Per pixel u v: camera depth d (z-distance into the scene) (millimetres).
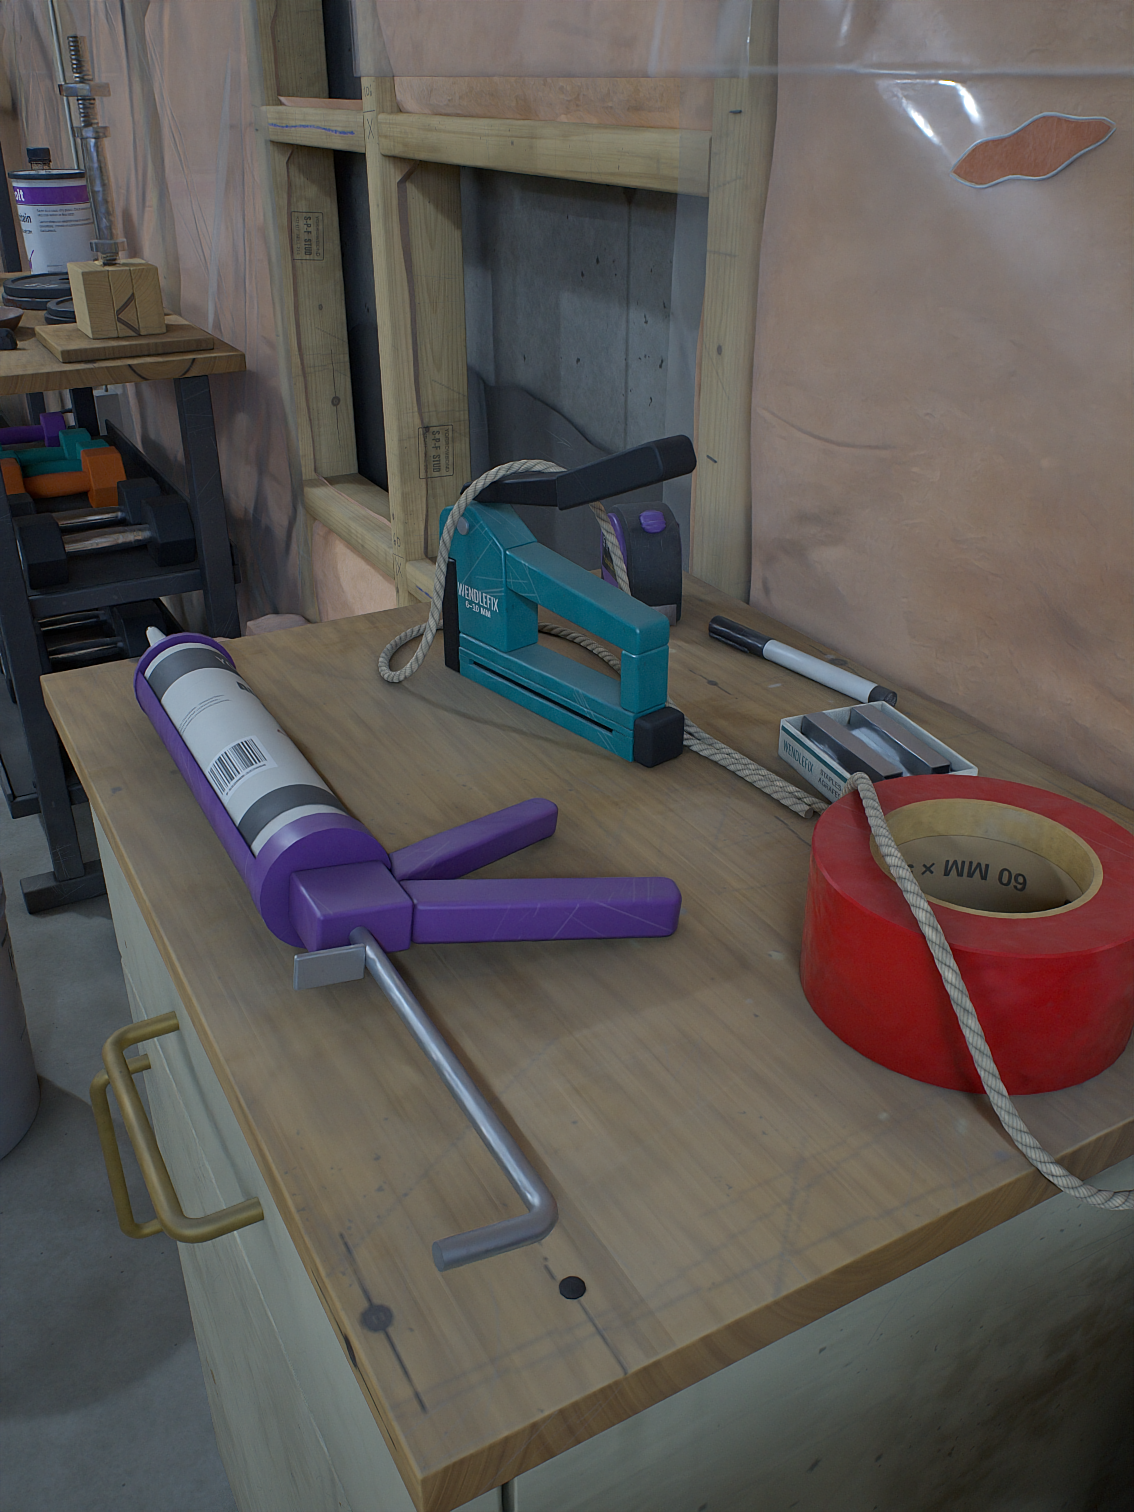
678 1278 381
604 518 688
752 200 820
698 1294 376
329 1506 568
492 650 730
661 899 519
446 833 553
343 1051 469
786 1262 386
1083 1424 561
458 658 759
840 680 733
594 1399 350
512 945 526
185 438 1782
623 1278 381
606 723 671
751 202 820
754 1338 377
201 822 613
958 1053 442
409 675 731
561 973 510
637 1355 358
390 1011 489
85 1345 1283
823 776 631
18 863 2067
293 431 1752
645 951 522
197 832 605
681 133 857
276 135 1538
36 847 2110
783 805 627
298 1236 403
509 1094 449
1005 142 628
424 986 503
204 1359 990
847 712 675
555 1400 346
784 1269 383
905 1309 440
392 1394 347
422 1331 365
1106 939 428
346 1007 491
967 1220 411
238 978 507
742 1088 452
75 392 2555
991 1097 413
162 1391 1238
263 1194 530
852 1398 447
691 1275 382
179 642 684
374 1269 384
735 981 505
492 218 1365
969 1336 472
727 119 810
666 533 812
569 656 787
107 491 2118
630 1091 451
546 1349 360
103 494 2120
